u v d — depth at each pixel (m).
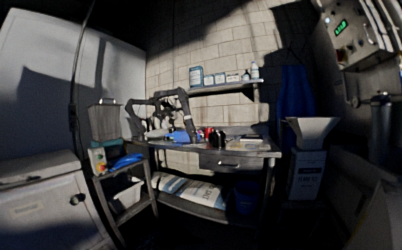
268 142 0.817
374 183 0.201
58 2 0.656
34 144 0.506
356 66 0.283
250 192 0.984
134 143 1.126
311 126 0.540
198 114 1.511
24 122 0.417
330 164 0.671
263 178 1.213
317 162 0.555
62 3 0.741
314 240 0.477
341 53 0.336
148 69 1.855
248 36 1.142
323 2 0.441
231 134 1.268
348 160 0.489
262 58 1.114
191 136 0.903
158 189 1.293
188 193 1.100
